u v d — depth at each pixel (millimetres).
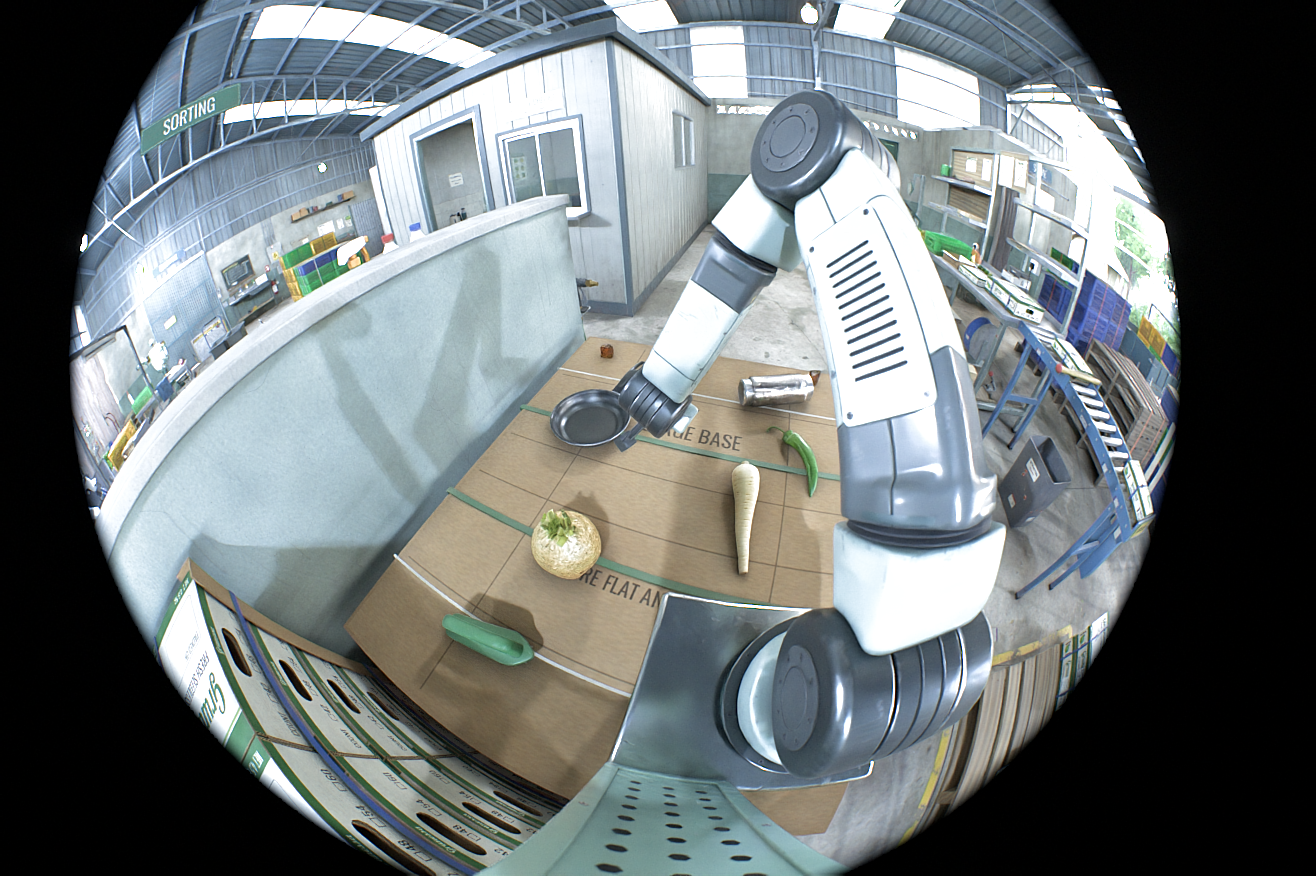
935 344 110
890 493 113
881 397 132
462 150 4399
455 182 4480
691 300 321
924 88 3073
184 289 3155
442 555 549
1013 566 667
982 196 1697
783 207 230
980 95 2356
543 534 493
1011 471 969
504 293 891
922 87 3085
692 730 170
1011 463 1148
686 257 4531
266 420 333
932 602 78
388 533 585
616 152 2293
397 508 614
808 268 189
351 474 504
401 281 579
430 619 431
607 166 2392
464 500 665
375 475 560
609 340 1201
